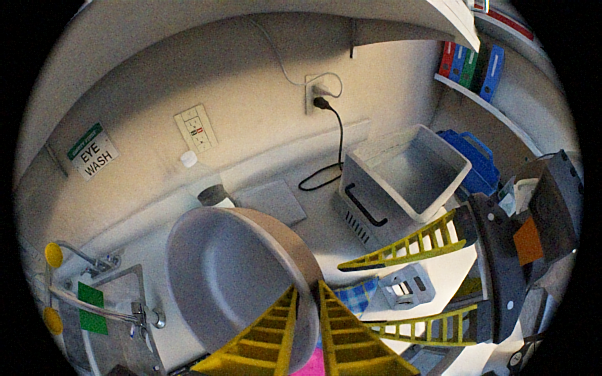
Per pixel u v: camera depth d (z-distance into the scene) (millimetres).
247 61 276
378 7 127
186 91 258
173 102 257
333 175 517
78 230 227
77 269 246
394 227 243
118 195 294
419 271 205
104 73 105
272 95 362
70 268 211
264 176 514
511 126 258
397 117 655
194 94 272
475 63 287
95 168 210
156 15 55
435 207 207
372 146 315
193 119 303
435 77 502
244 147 430
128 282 332
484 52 251
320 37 292
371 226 305
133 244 379
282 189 473
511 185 377
